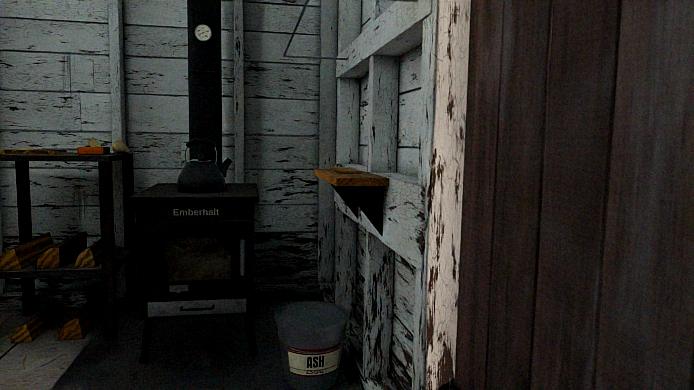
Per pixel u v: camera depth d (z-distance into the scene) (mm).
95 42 2637
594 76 701
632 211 633
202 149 2306
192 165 2036
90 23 2624
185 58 2739
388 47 1524
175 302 1952
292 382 1812
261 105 2826
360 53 1799
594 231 703
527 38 868
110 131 2708
